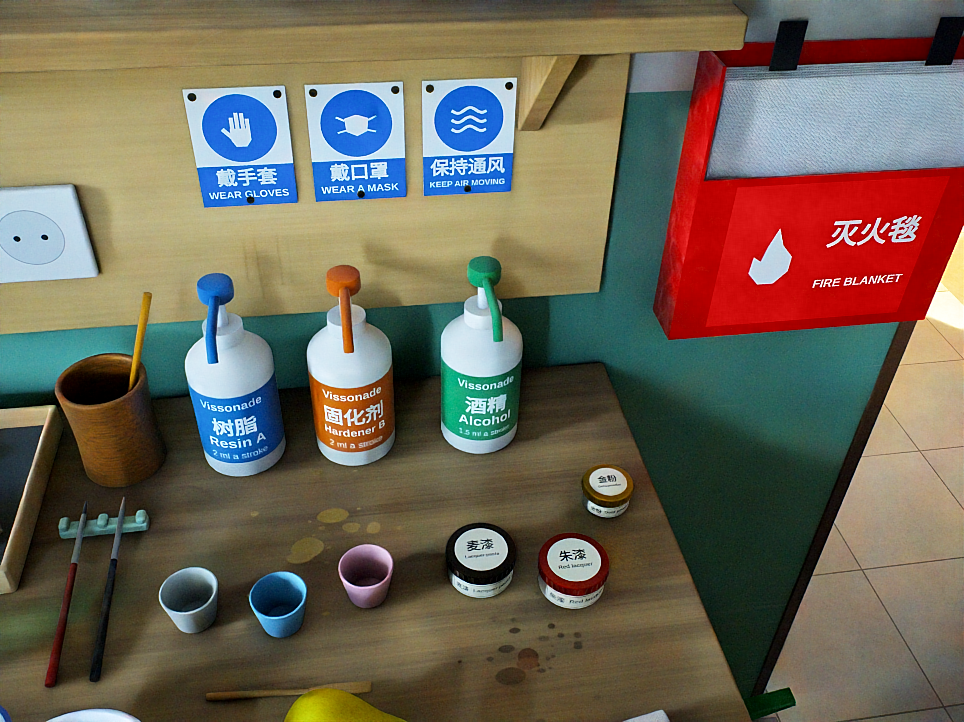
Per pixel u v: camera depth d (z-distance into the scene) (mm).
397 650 668
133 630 674
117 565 720
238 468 788
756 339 959
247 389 739
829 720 1559
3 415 816
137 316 794
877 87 749
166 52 510
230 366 730
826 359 995
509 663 662
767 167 781
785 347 973
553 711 633
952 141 795
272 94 688
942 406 2211
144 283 775
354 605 697
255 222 755
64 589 701
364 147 727
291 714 567
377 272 806
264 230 761
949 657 1663
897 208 816
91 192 715
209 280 707
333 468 809
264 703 632
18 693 632
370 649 668
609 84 729
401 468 812
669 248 849
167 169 714
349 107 704
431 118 720
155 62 513
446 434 832
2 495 761
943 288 2617
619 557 741
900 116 770
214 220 748
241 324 733
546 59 624
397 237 786
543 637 680
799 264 839
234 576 715
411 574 721
